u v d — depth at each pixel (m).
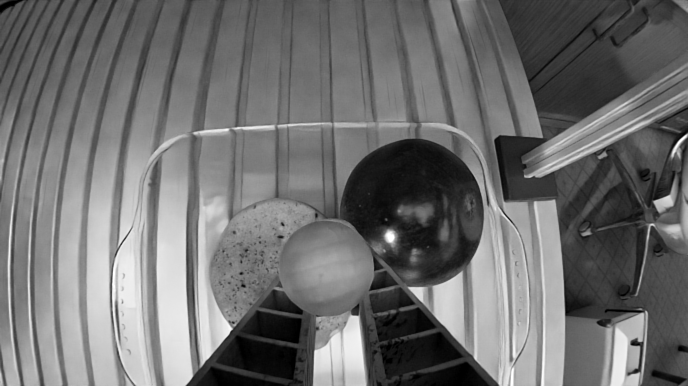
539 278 0.258
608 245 1.141
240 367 0.057
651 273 1.139
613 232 1.159
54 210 0.224
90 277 0.216
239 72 0.270
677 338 1.074
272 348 0.055
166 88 0.266
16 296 0.199
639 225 1.039
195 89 0.262
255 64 0.272
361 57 0.297
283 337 0.066
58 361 0.194
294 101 0.267
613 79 0.742
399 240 0.156
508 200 0.258
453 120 0.282
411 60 0.288
